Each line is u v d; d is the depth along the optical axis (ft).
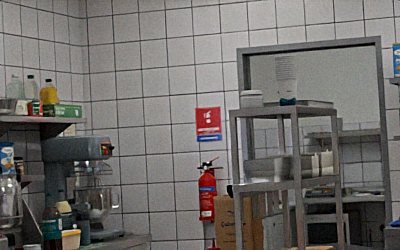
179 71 21.928
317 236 30.223
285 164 12.932
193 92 21.819
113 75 22.354
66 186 19.777
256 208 13.452
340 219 14.303
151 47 22.131
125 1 22.345
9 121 17.849
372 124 31.911
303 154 13.759
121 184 22.203
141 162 22.089
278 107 12.398
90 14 22.566
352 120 32.100
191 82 21.841
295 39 21.237
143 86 22.147
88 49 22.554
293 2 21.281
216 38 21.722
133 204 22.103
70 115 20.203
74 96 22.118
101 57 22.451
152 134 22.043
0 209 16.437
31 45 20.502
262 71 32.987
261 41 21.442
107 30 22.437
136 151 22.131
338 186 14.330
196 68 21.822
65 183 19.778
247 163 12.633
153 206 21.970
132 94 22.211
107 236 19.236
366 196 29.836
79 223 18.437
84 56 22.567
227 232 14.356
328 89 32.355
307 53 32.594
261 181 12.594
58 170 19.680
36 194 20.265
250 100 12.559
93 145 19.426
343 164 32.118
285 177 12.953
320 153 13.694
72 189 19.987
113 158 22.275
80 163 19.670
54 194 19.672
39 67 20.746
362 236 31.858
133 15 22.278
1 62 19.370
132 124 22.182
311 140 32.436
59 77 21.528
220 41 21.695
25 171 19.925
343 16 20.972
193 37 21.876
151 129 22.054
